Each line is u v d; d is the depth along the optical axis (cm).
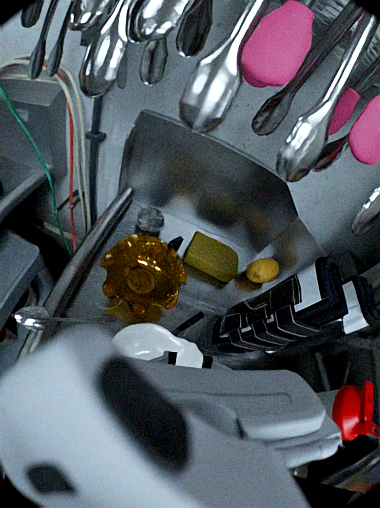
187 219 54.1
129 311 34.4
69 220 71.0
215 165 39.9
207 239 47.6
